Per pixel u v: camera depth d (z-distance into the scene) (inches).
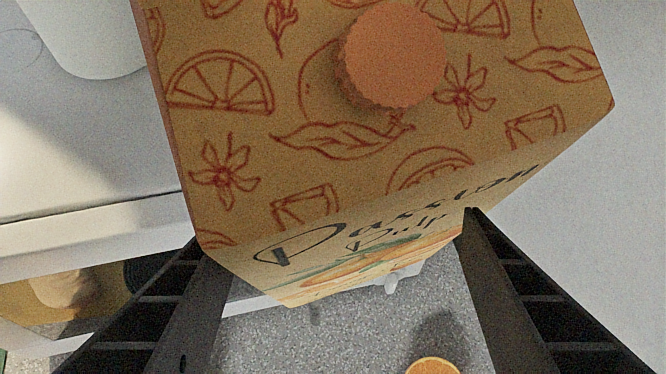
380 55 3.37
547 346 3.58
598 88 3.95
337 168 3.69
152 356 3.54
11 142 15.56
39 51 17.58
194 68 3.53
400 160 3.75
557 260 17.43
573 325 4.01
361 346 22.73
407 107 3.57
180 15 3.50
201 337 4.54
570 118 3.92
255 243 3.72
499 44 3.81
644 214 12.90
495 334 4.56
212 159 3.58
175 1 3.47
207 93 3.55
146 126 15.94
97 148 15.48
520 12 3.83
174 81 3.52
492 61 3.81
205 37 3.53
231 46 3.56
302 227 3.75
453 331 23.12
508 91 3.84
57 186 14.76
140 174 15.01
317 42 3.64
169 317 4.24
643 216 12.95
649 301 13.33
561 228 16.80
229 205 3.61
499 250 5.11
